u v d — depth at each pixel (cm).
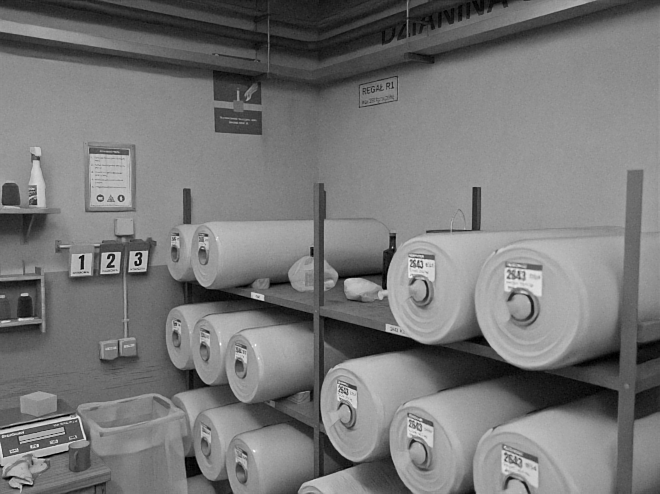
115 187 307.0
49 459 254.7
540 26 248.8
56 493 232.2
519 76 262.3
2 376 282.6
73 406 302.0
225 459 271.5
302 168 373.5
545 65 252.3
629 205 135.1
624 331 137.2
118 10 289.8
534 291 139.9
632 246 135.0
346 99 355.8
